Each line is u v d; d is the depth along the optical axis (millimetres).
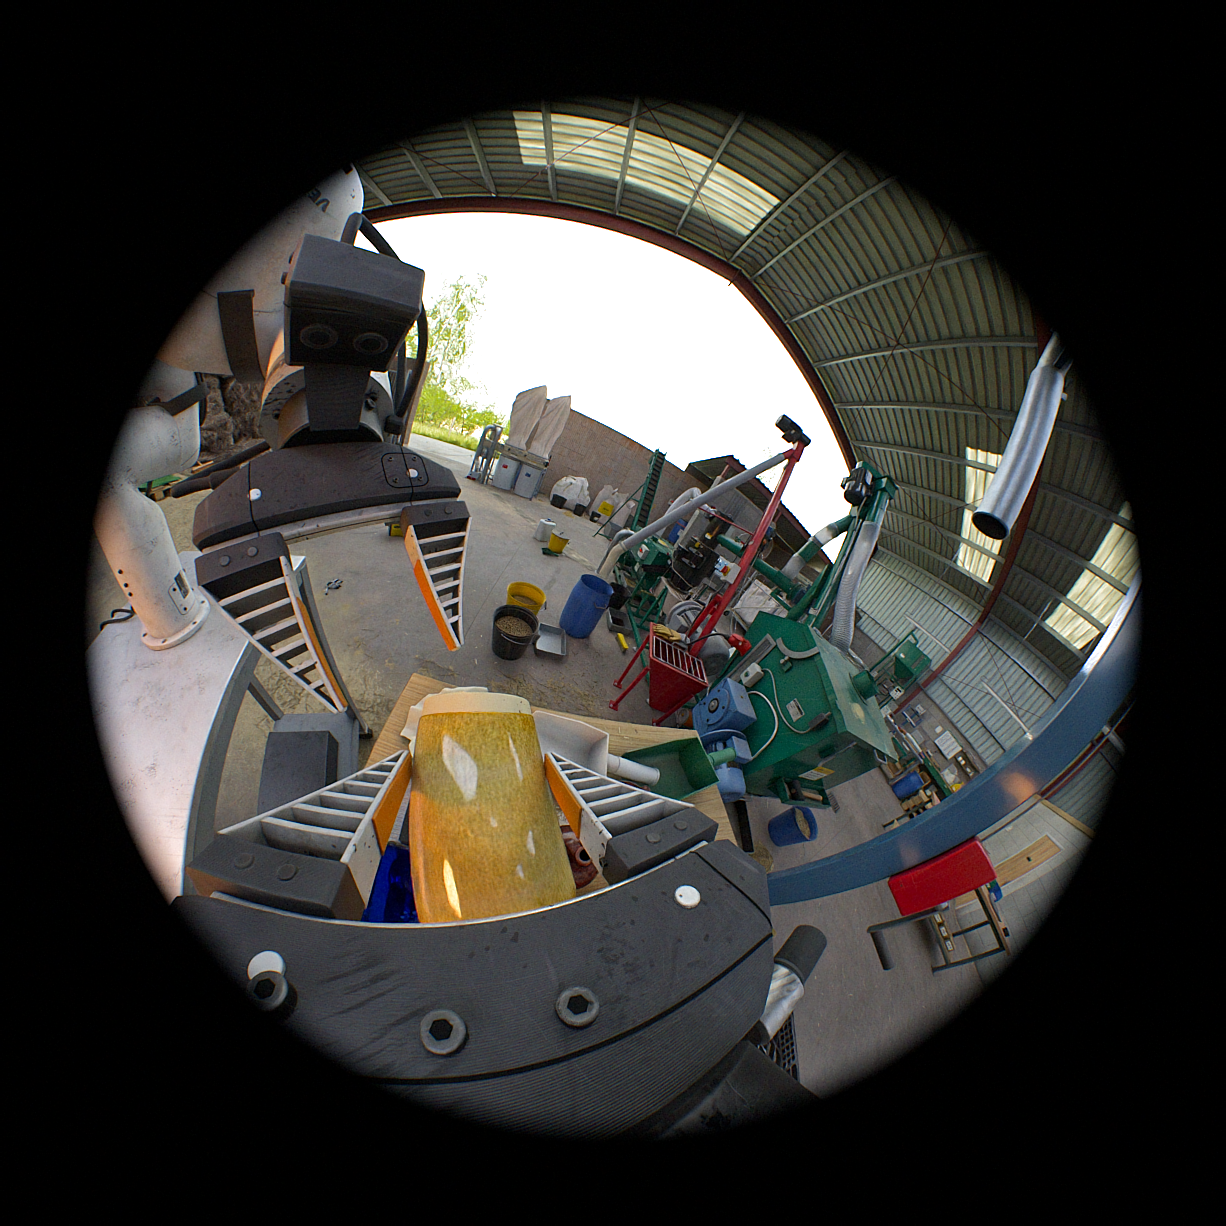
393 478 82
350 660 859
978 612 2846
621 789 87
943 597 3964
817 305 1637
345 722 544
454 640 104
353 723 570
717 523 1971
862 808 1729
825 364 2729
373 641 1016
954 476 1982
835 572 1204
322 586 993
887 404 2315
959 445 1482
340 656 833
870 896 738
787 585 1540
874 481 996
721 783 748
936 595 4197
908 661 4185
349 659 858
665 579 2441
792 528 6417
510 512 3767
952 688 3220
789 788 810
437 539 103
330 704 55
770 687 992
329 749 414
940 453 1985
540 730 359
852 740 578
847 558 1157
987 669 2366
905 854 143
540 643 1737
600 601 1805
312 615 339
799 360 3034
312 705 600
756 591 4447
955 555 2783
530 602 1819
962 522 2382
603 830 58
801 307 1915
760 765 807
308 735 381
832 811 1537
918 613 4745
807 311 1876
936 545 3633
